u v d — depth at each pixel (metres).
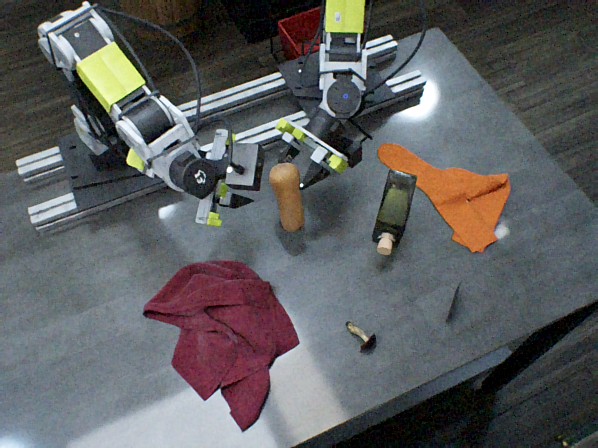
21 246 1.139
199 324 1.018
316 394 0.979
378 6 2.875
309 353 1.017
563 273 1.090
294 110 1.315
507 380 1.699
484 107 1.311
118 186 1.155
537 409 1.842
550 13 2.828
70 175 1.171
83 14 0.835
